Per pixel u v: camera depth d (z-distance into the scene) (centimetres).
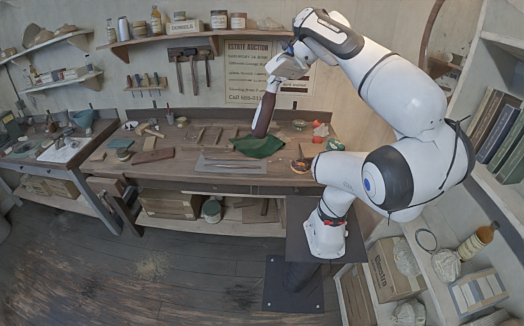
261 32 94.7
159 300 113.1
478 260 45.4
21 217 145.2
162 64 124.1
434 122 21.7
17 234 127.5
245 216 153.9
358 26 103.9
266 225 149.7
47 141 111.8
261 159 107.4
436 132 22.9
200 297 118.6
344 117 144.2
